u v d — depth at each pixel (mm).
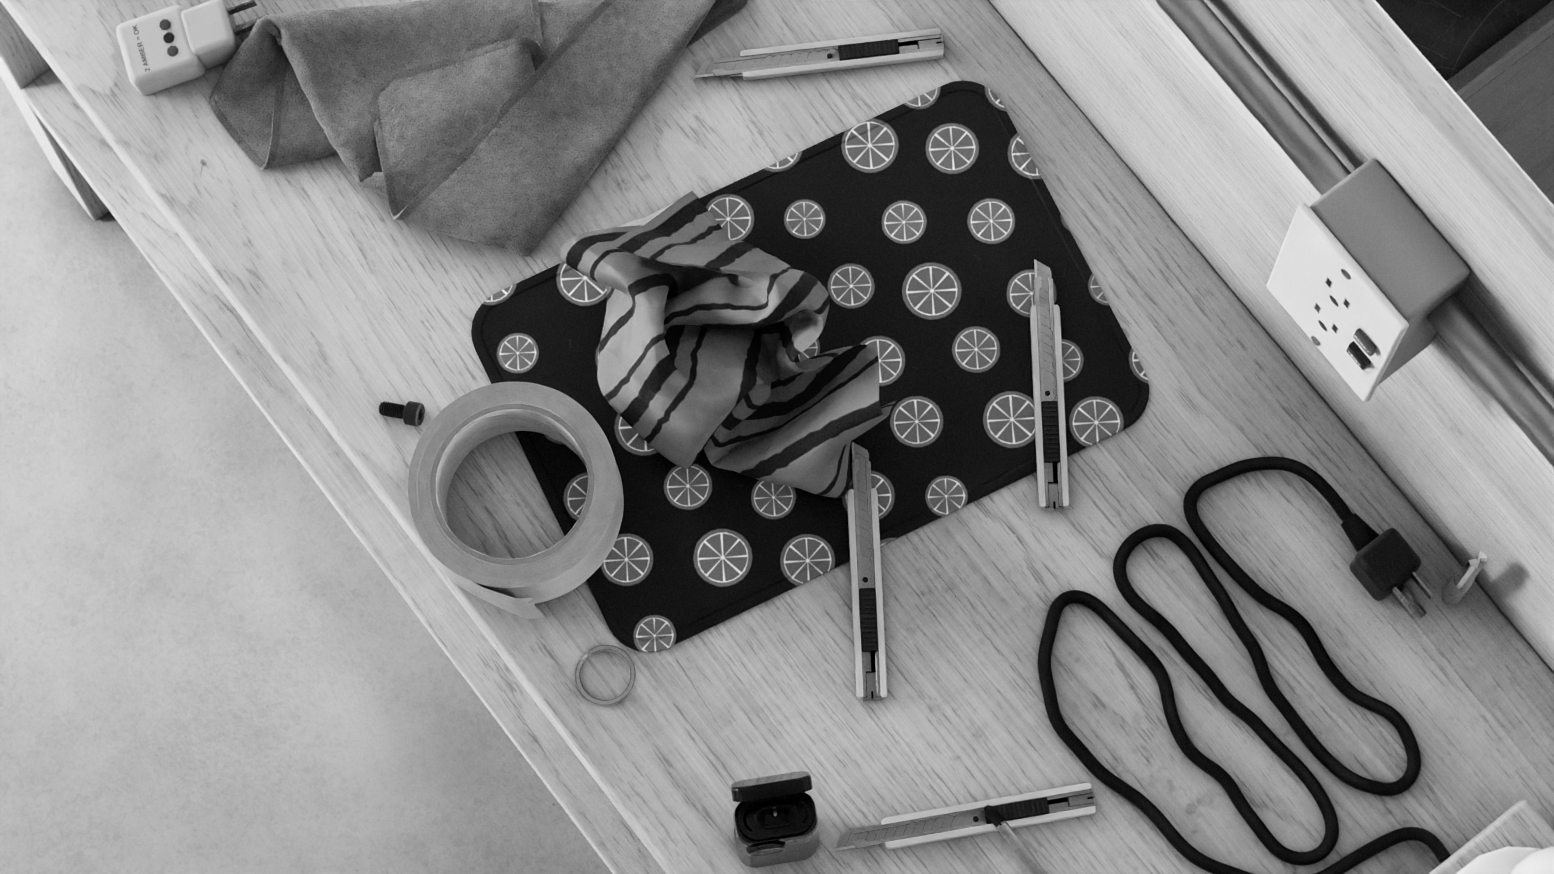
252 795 2864
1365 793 1950
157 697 2885
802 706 1964
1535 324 1670
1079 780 1952
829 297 1938
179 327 2964
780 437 1969
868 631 1966
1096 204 2037
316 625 2899
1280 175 1838
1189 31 1749
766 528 1988
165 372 2954
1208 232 1996
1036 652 1971
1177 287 2024
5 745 2875
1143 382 2008
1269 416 2004
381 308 2024
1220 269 2020
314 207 2040
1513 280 1659
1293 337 1986
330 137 2035
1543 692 1963
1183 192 1989
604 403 2007
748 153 2046
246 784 2866
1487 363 1701
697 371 1958
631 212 2038
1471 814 1946
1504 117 2141
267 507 2924
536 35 2054
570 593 1981
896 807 1949
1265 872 1939
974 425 2002
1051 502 1986
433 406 2009
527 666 1971
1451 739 1957
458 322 2022
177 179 2045
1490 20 2000
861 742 1959
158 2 2073
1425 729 1958
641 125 2051
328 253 2033
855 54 2054
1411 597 1967
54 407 2947
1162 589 1979
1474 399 1803
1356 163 1736
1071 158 2044
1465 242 1680
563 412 1958
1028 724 1961
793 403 1998
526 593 1952
